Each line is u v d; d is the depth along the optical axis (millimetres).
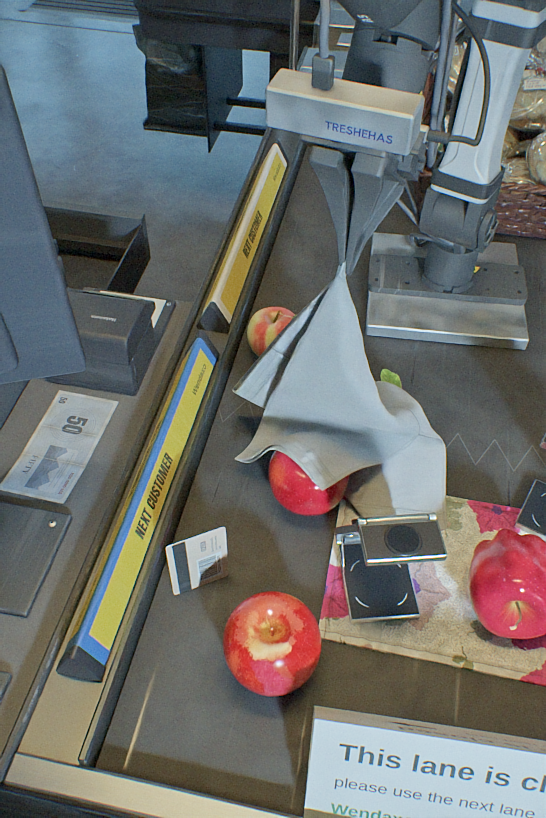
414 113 418
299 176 1170
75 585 678
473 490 777
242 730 616
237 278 956
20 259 542
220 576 704
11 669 649
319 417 761
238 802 566
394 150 434
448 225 856
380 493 741
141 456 789
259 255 996
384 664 654
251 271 996
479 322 922
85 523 746
